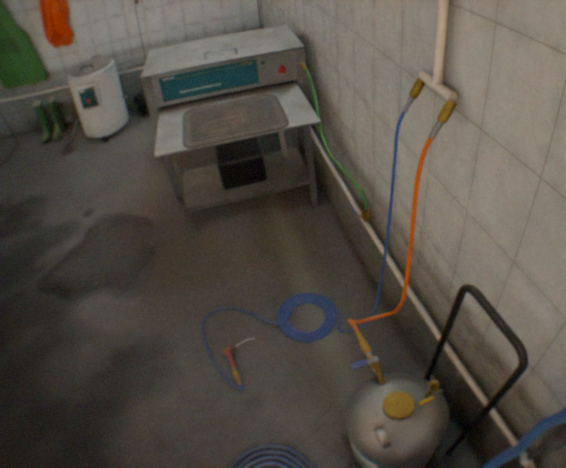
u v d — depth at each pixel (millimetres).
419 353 1589
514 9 705
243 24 3774
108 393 1259
